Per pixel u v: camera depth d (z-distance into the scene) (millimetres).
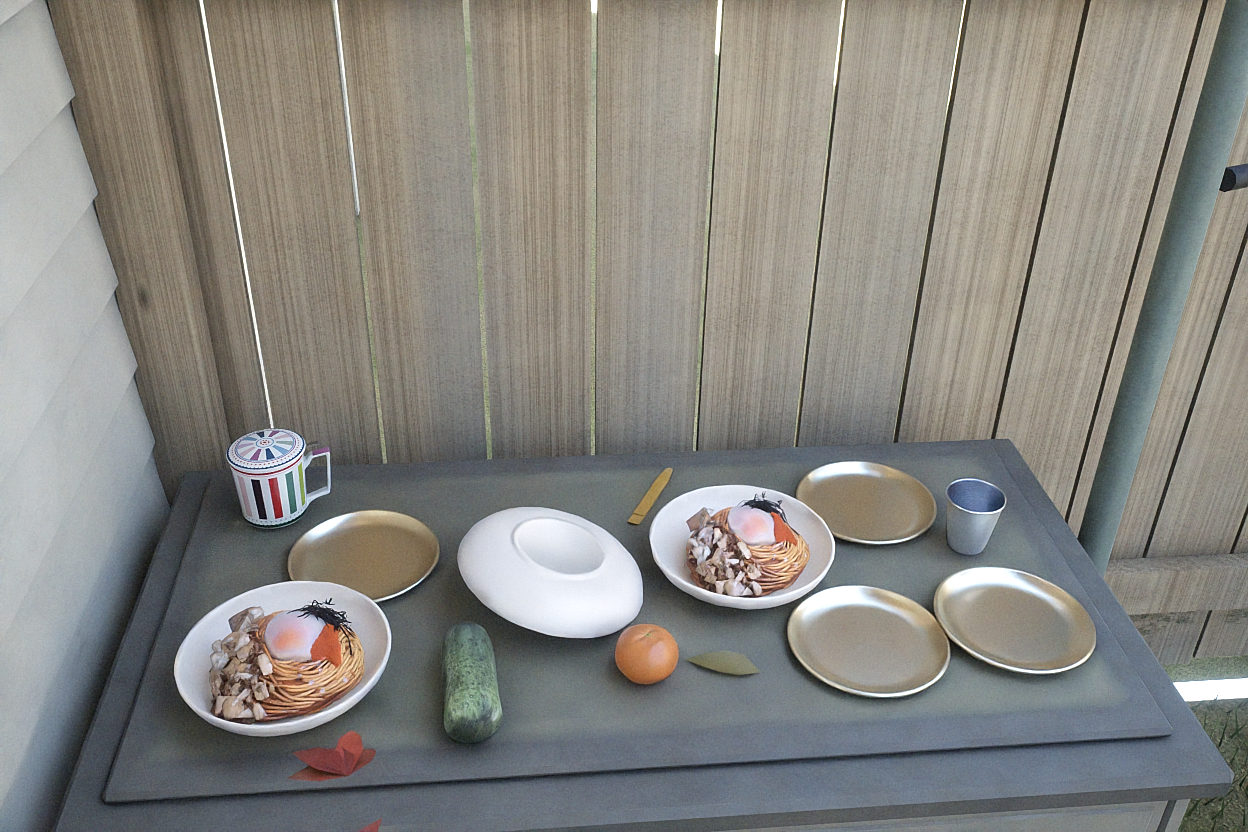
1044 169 1528
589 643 1264
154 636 1280
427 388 1618
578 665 1236
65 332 1279
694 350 1625
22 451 1172
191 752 1131
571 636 1226
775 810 1107
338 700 1174
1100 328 1664
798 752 1144
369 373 1597
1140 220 1580
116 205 1398
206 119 1395
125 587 1444
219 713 1140
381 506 1461
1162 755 1161
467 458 1684
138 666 1242
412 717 1172
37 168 1231
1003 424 1736
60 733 1229
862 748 1149
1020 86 1466
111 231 1414
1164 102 1494
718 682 1218
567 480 1513
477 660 1169
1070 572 1375
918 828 1180
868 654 1255
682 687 1212
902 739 1158
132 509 1495
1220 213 1586
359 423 1637
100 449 1390
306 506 1437
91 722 1186
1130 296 1641
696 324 1604
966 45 1432
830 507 1471
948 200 1538
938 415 1717
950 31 1424
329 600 1215
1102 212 1568
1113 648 1269
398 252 1509
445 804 1099
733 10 1386
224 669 1156
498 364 1608
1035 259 1596
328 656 1177
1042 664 1243
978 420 1728
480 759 1129
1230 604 1924
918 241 1568
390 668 1228
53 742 1212
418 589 1333
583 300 1569
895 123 1478
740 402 1676
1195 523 1873
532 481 1510
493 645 1259
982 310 1631
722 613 1307
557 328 1587
